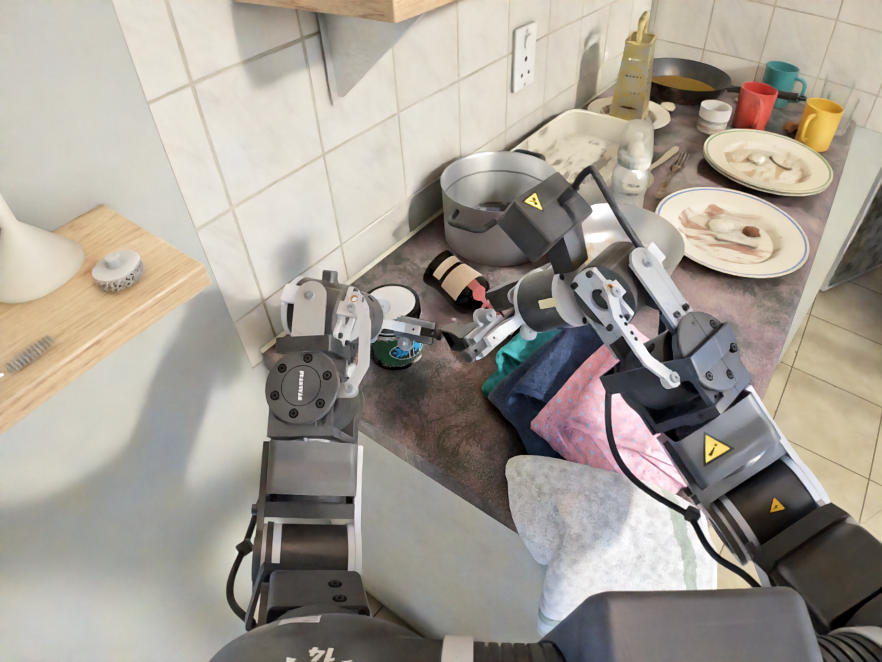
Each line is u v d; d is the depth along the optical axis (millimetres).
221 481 817
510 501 585
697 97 1268
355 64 633
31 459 545
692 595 203
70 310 394
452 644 228
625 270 414
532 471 573
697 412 402
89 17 423
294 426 439
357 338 551
